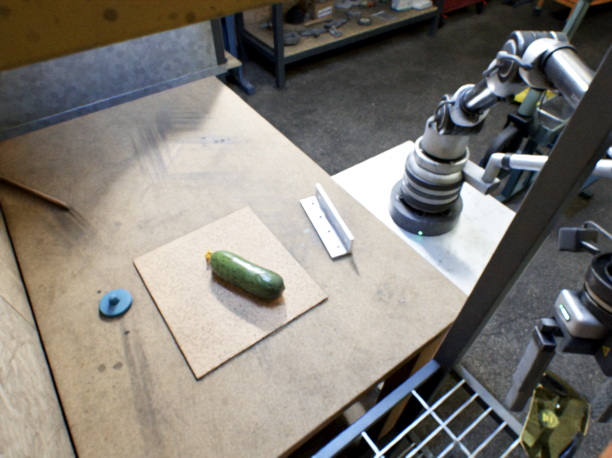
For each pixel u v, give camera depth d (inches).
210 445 20.11
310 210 30.78
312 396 21.75
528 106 60.65
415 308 25.44
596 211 81.48
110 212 30.93
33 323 24.57
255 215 30.57
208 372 22.56
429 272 27.32
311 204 31.54
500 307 66.38
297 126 100.93
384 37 136.66
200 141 37.08
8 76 38.29
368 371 22.70
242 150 36.23
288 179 33.62
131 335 24.08
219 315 24.82
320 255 28.24
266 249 28.35
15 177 33.59
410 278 26.98
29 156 35.48
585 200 83.62
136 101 41.67
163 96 42.37
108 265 27.55
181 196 32.17
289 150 36.27
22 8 4.74
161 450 19.95
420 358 28.65
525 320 64.79
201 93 42.82
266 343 23.79
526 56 18.17
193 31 45.97
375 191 41.42
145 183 33.18
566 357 60.63
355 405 43.58
